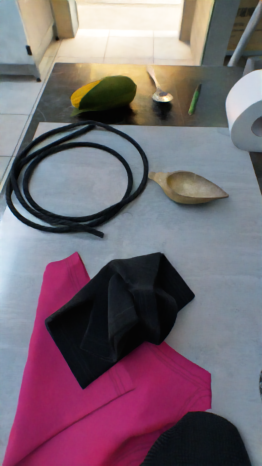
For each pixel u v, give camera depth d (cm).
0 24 182.3
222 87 66.3
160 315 32.4
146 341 32.9
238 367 31.5
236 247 40.7
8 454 26.4
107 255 39.8
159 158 51.9
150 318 30.5
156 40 256.0
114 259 36.5
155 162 51.3
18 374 31.1
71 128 57.0
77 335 32.7
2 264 39.0
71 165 50.7
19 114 188.9
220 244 41.0
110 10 296.6
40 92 204.7
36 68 204.3
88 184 48.0
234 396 29.9
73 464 26.5
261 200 45.9
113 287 32.9
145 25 275.2
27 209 43.8
